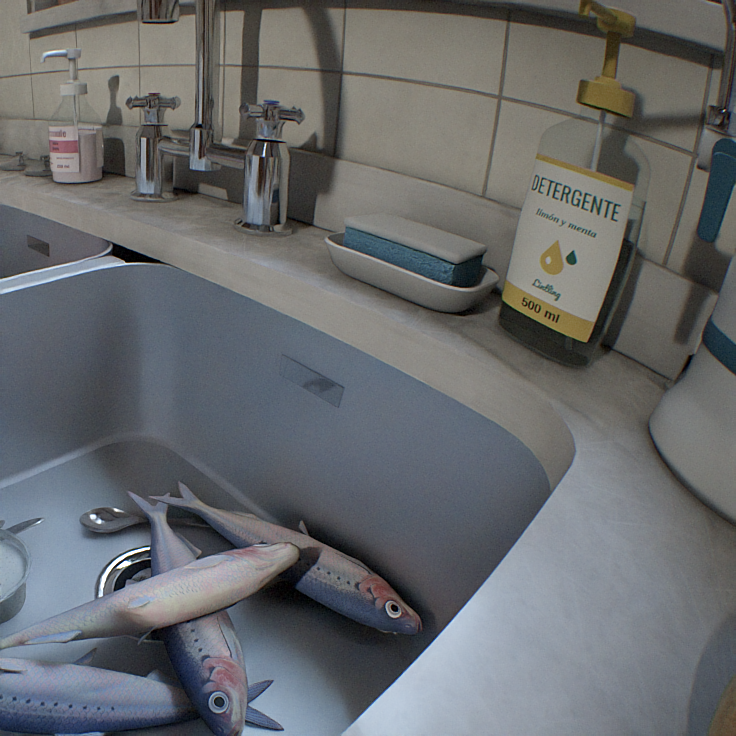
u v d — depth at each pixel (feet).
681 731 0.316
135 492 1.677
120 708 1.055
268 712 1.090
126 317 1.680
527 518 0.828
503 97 0.967
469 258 1.011
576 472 0.629
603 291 0.753
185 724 1.083
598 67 0.737
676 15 0.500
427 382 1.008
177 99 1.719
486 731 0.373
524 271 0.884
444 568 1.083
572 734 0.350
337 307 1.138
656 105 0.666
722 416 0.509
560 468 0.723
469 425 0.960
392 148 1.294
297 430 1.374
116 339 1.712
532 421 0.817
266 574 1.138
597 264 0.737
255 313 1.372
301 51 1.377
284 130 1.573
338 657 1.182
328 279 1.206
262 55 1.497
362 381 1.159
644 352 0.882
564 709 0.371
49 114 2.656
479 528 0.977
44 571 1.440
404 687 0.420
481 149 1.081
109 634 1.103
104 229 1.785
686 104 0.606
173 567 1.322
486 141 1.060
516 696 0.393
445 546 1.073
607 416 0.740
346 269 1.197
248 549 1.183
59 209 1.978
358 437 1.214
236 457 1.610
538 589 0.483
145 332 1.704
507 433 0.888
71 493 1.683
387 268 1.087
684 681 0.355
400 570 1.203
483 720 0.381
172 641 1.139
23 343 1.548
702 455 0.539
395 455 1.138
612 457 0.651
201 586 1.103
